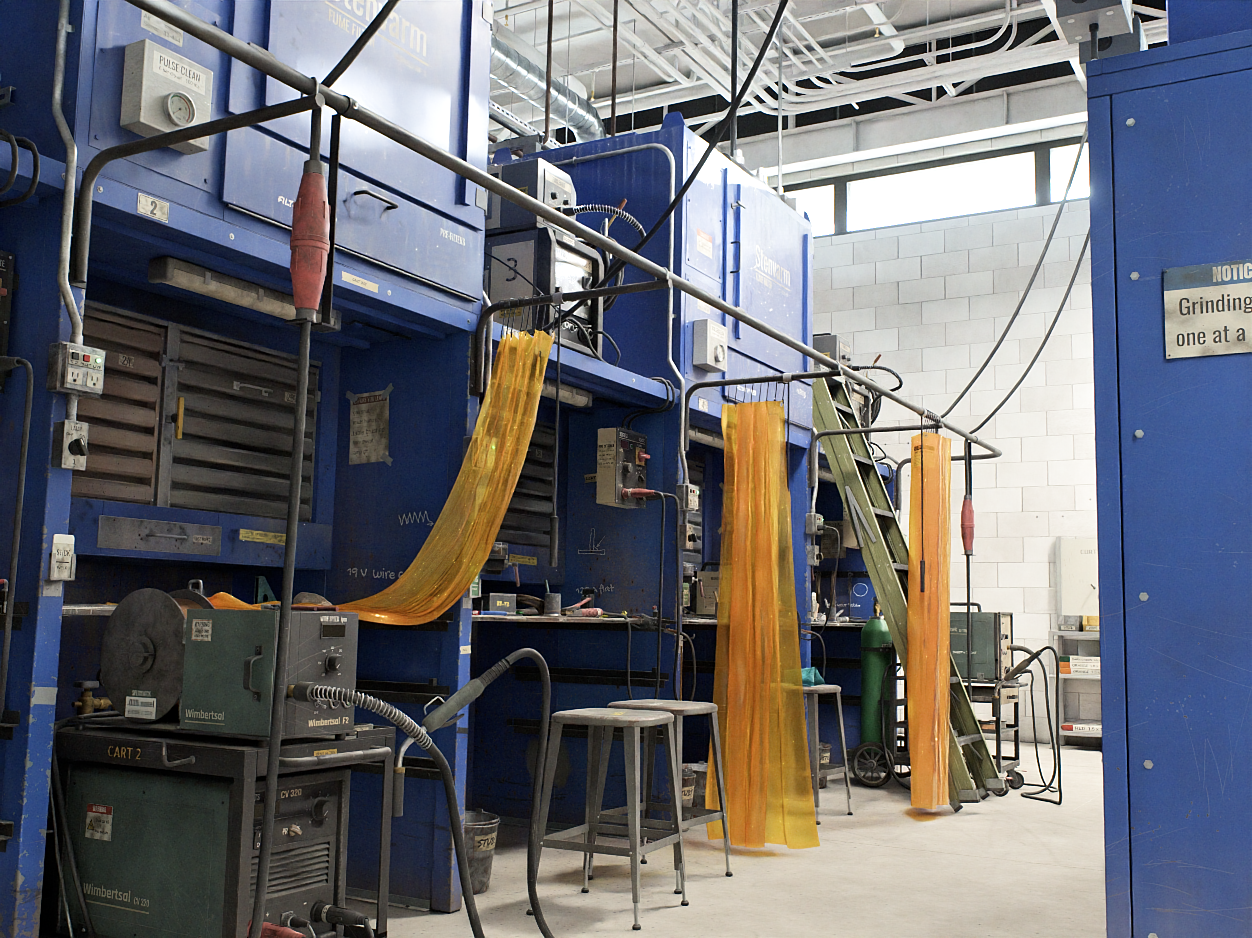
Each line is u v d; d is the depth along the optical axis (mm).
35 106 2820
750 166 11411
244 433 3874
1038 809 6187
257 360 3937
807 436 6501
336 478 4201
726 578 6339
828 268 11049
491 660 5576
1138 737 3121
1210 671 3057
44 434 2669
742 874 4452
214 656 2613
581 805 5262
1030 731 9757
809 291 6498
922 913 3906
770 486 6576
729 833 5305
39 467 2665
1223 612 3056
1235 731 3015
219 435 3787
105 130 2805
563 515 5428
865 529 6461
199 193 3037
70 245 2714
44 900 2944
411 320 3861
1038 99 10146
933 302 10531
